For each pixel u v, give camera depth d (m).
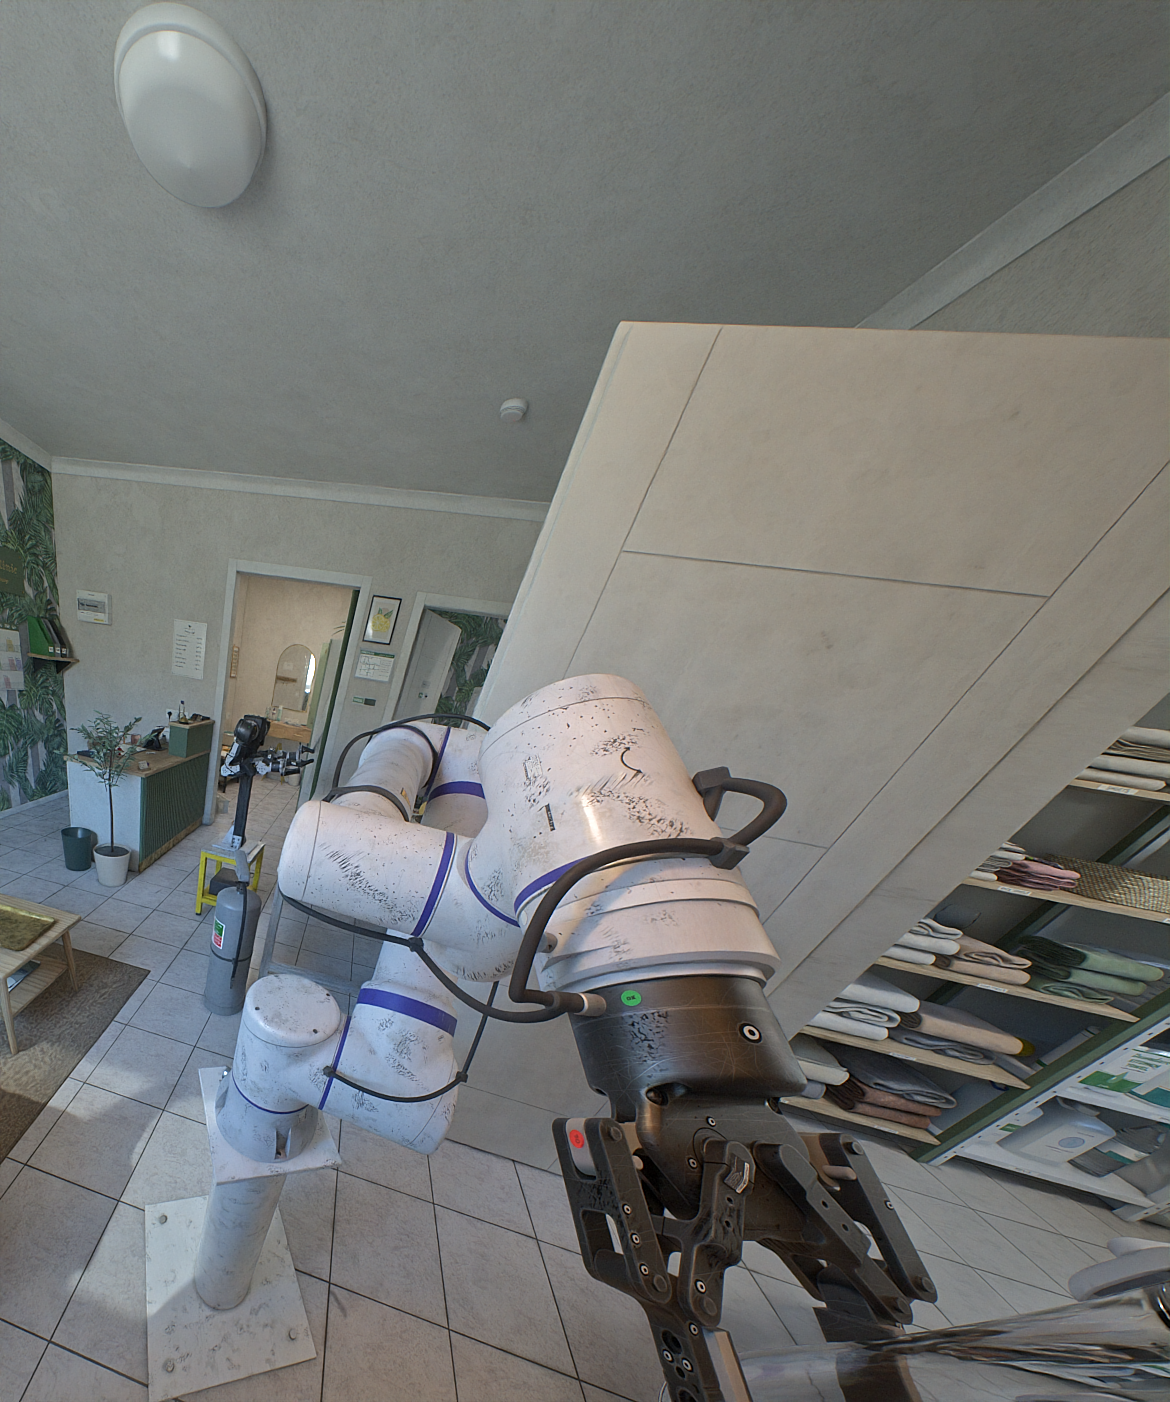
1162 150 0.839
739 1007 0.183
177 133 1.056
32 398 2.536
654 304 1.372
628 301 1.376
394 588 3.191
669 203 1.106
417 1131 0.604
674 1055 0.184
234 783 6.156
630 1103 0.192
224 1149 0.753
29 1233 1.207
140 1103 1.602
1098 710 0.791
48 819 3.925
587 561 0.851
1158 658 0.748
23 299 1.789
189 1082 1.712
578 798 0.235
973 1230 1.646
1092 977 1.489
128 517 3.416
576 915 0.220
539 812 0.250
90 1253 1.187
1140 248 0.843
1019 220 1.010
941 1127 1.921
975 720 0.814
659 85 0.908
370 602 3.265
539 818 0.249
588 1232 0.175
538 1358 1.132
